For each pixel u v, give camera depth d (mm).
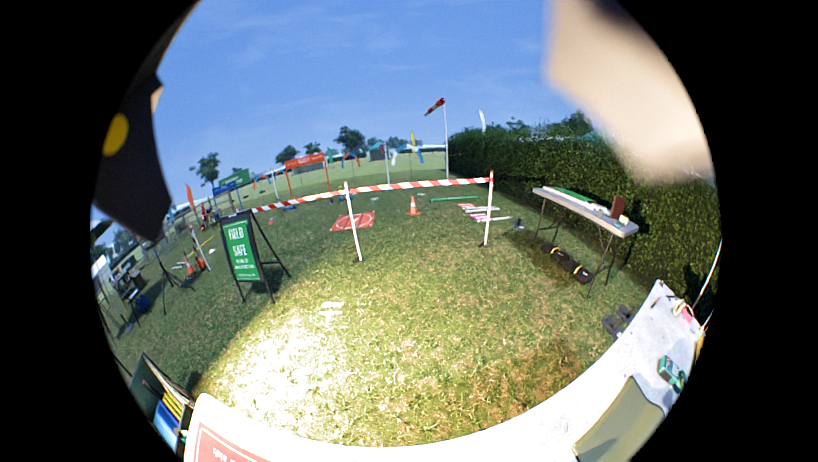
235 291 1499
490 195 1814
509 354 882
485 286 1494
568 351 736
